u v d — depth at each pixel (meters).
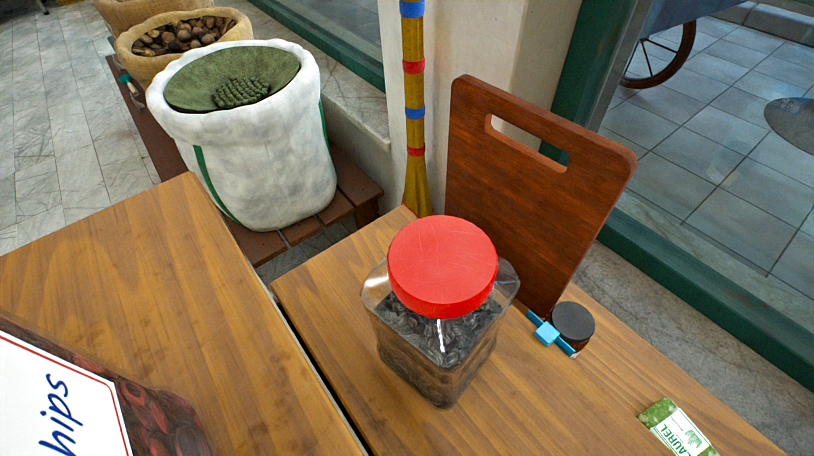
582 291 0.604
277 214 0.945
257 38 1.404
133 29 1.090
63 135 1.834
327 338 0.378
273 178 0.866
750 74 2.009
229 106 0.833
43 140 1.814
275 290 0.418
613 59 0.683
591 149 0.344
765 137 1.638
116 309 0.206
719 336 0.585
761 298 0.625
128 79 1.587
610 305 0.628
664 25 1.144
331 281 0.423
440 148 0.768
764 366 0.551
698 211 1.360
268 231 1.011
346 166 1.179
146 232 0.243
